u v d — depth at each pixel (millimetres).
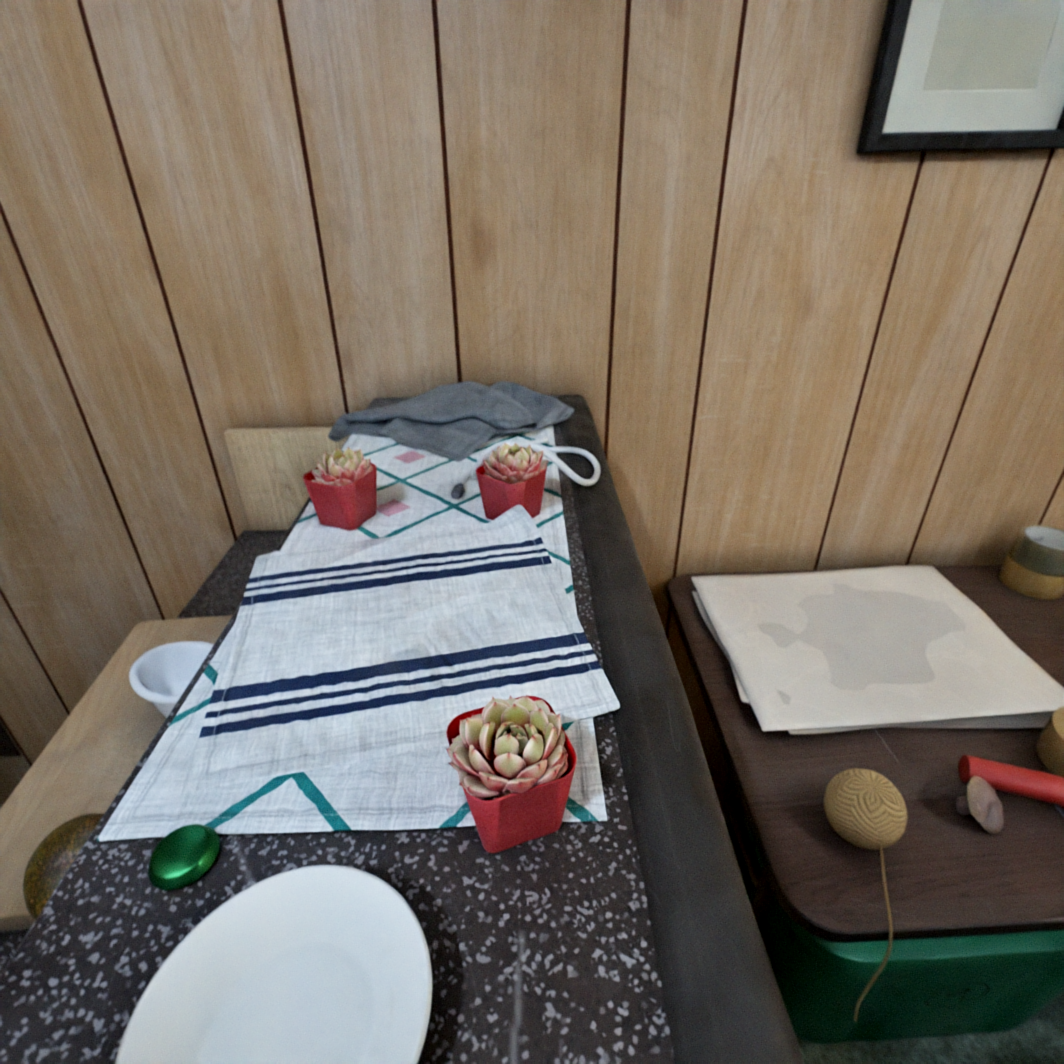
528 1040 229
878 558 1123
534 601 469
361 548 535
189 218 794
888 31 714
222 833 301
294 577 496
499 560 518
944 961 835
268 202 789
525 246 832
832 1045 1076
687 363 924
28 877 397
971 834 650
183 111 736
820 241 846
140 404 913
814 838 647
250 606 462
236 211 793
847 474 1032
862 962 827
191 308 849
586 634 440
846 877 610
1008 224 846
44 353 870
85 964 251
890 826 601
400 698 379
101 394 903
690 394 949
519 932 263
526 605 464
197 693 384
